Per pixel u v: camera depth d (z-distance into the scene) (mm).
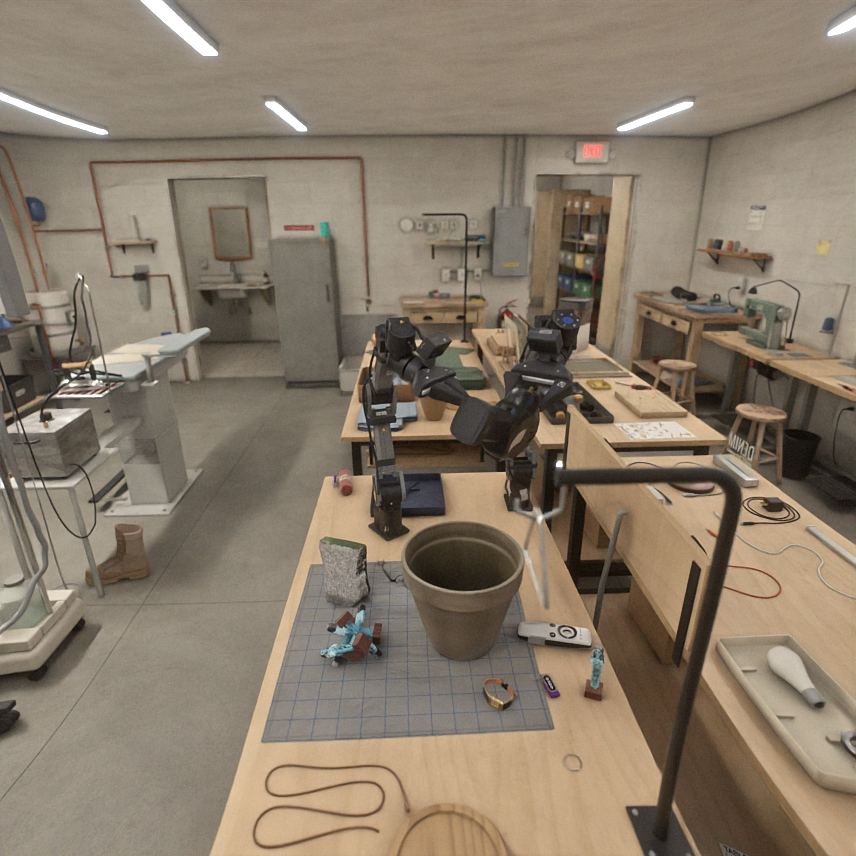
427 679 1059
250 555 2891
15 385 4487
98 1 2000
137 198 5249
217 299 7530
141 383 3003
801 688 997
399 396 2720
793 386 3863
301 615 1230
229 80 2935
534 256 10137
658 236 5585
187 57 2510
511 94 3399
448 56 2548
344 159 5206
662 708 1627
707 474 567
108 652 2243
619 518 1394
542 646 1138
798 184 4115
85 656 2223
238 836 792
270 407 5112
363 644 1053
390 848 759
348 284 5630
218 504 3404
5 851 1642
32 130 4756
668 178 5384
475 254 5574
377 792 848
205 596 2582
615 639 1900
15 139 5040
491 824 787
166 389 3383
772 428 4327
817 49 2731
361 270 5585
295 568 2780
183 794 1692
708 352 5444
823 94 3689
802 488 3526
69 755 1834
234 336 7726
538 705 999
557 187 10386
